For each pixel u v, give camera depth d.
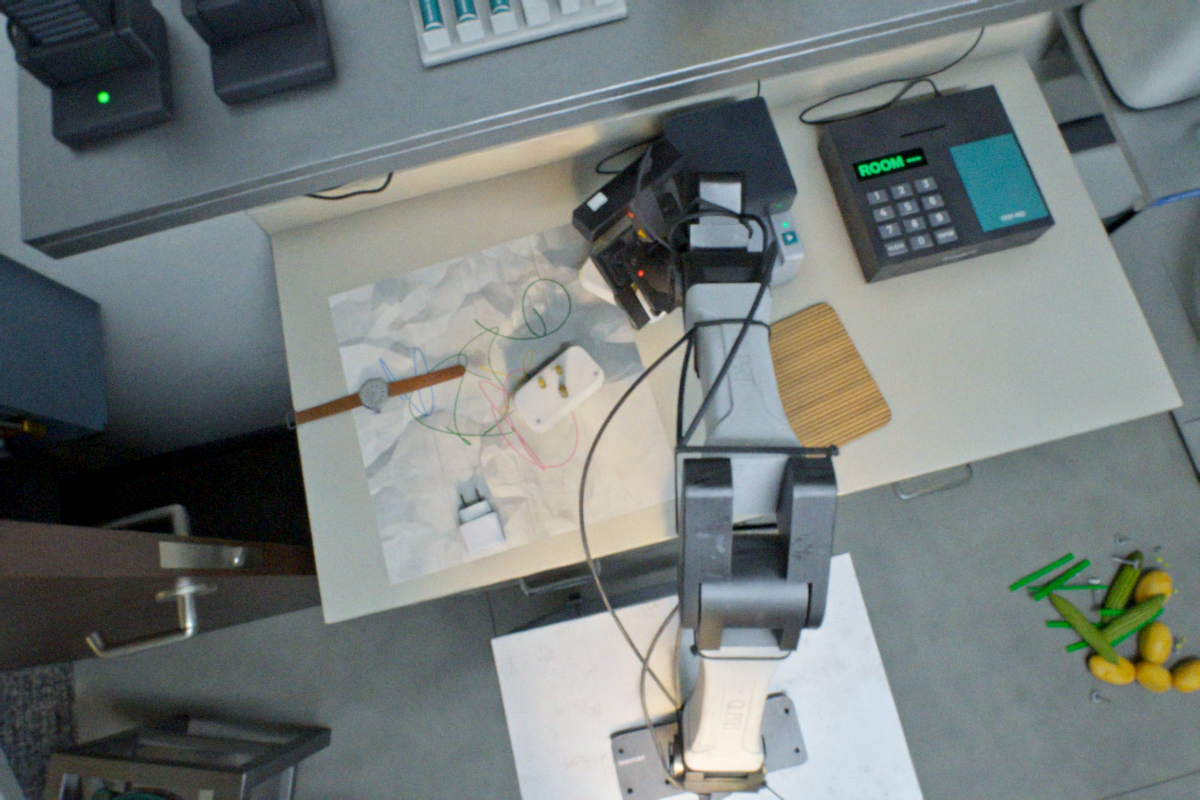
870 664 0.756
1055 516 1.705
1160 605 1.568
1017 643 1.645
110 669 1.752
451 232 0.934
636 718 0.758
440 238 0.932
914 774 0.729
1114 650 1.572
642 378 0.563
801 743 0.733
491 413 0.874
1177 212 1.568
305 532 1.804
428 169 0.896
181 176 0.492
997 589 1.675
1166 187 0.828
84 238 0.502
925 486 1.740
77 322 0.971
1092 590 1.662
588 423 0.864
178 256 0.969
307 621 1.752
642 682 0.589
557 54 0.496
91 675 1.751
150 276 0.999
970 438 0.833
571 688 0.769
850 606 0.771
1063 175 0.903
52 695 1.745
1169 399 0.830
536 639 0.783
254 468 1.850
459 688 1.695
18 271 0.885
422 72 0.499
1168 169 0.833
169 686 1.734
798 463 0.422
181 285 1.042
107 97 0.492
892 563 1.703
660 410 0.863
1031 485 1.726
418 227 0.938
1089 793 1.563
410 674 1.709
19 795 1.677
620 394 0.870
